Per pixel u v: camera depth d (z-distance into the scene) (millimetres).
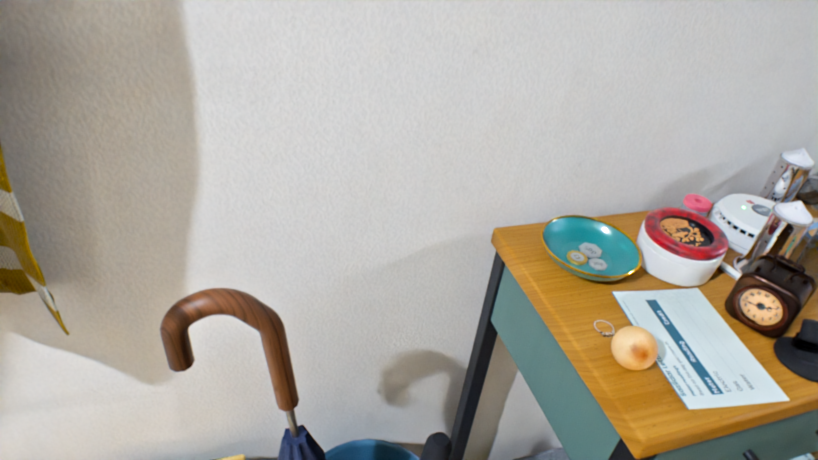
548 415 616
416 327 772
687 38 617
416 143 594
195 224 573
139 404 703
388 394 845
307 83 520
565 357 571
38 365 620
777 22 641
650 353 487
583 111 635
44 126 473
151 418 724
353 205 618
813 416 542
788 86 708
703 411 477
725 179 780
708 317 574
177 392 710
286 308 679
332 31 498
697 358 526
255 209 584
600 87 622
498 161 641
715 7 603
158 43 461
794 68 692
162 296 614
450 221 674
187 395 719
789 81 703
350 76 528
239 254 612
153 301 615
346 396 818
